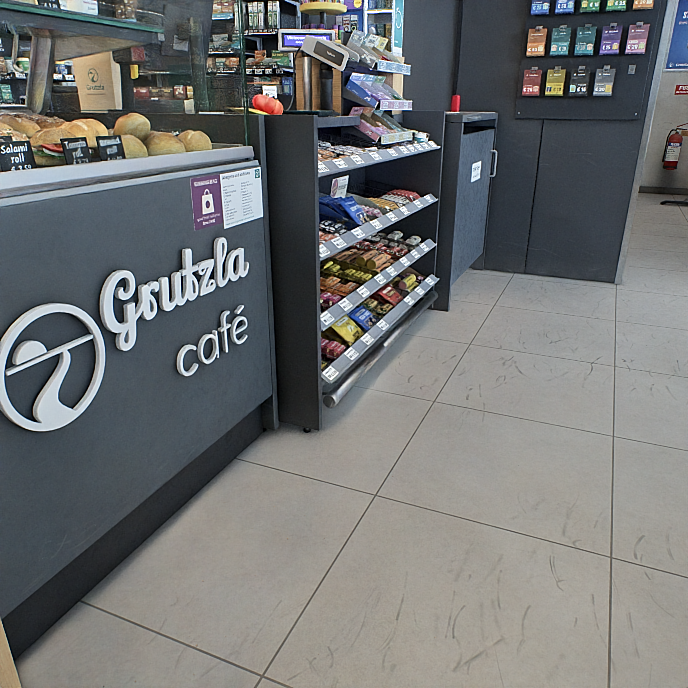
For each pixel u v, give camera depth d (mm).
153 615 1227
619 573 1344
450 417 2010
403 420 1989
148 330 1263
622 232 3411
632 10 3010
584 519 1519
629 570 1353
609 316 2980
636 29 2984
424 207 2850
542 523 1503
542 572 1346
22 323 957
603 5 3051
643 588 1303
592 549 1416
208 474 1646
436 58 3489
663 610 1247
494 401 2120
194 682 1086
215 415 1556
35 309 977
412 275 2788
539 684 1086
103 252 1113
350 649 1153
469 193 3096
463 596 1279
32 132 1417
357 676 1099
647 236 4806
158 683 1084
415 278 2801
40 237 982
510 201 3595
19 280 959
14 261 945
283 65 3596
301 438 1879
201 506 1560
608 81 3110
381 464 1745
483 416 2017
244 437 1799
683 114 6756
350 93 2277
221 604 1255
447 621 1217
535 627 1204
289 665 1120
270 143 1597
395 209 2489
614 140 3262
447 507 1561
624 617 1229
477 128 3521
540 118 3353
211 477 1662
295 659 1132
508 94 3389
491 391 2194
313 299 1720
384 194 2906
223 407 1585
